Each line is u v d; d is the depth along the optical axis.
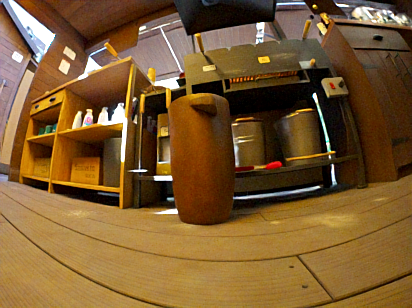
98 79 1.148
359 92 0.499
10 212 0.324
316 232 0.219
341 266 0.090
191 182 0.472
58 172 1.067
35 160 1.392
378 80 0.382
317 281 0.092
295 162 0.694
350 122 0.503
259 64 0.773
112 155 0.943
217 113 0.525
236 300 0.108
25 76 2.306
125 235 0.348
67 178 1.137
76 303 0.093
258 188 0.980
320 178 0.820
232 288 0.132
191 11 1.409
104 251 0.244
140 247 0.280
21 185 1.078
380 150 0.370
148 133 1.096
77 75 2.185
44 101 1.323
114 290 0.134
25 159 1.299
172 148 0.563
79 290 0.116
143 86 1.269
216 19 1.445
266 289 0.113
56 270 0.144
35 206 0.486
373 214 0.160
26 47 2.302
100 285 0.142
